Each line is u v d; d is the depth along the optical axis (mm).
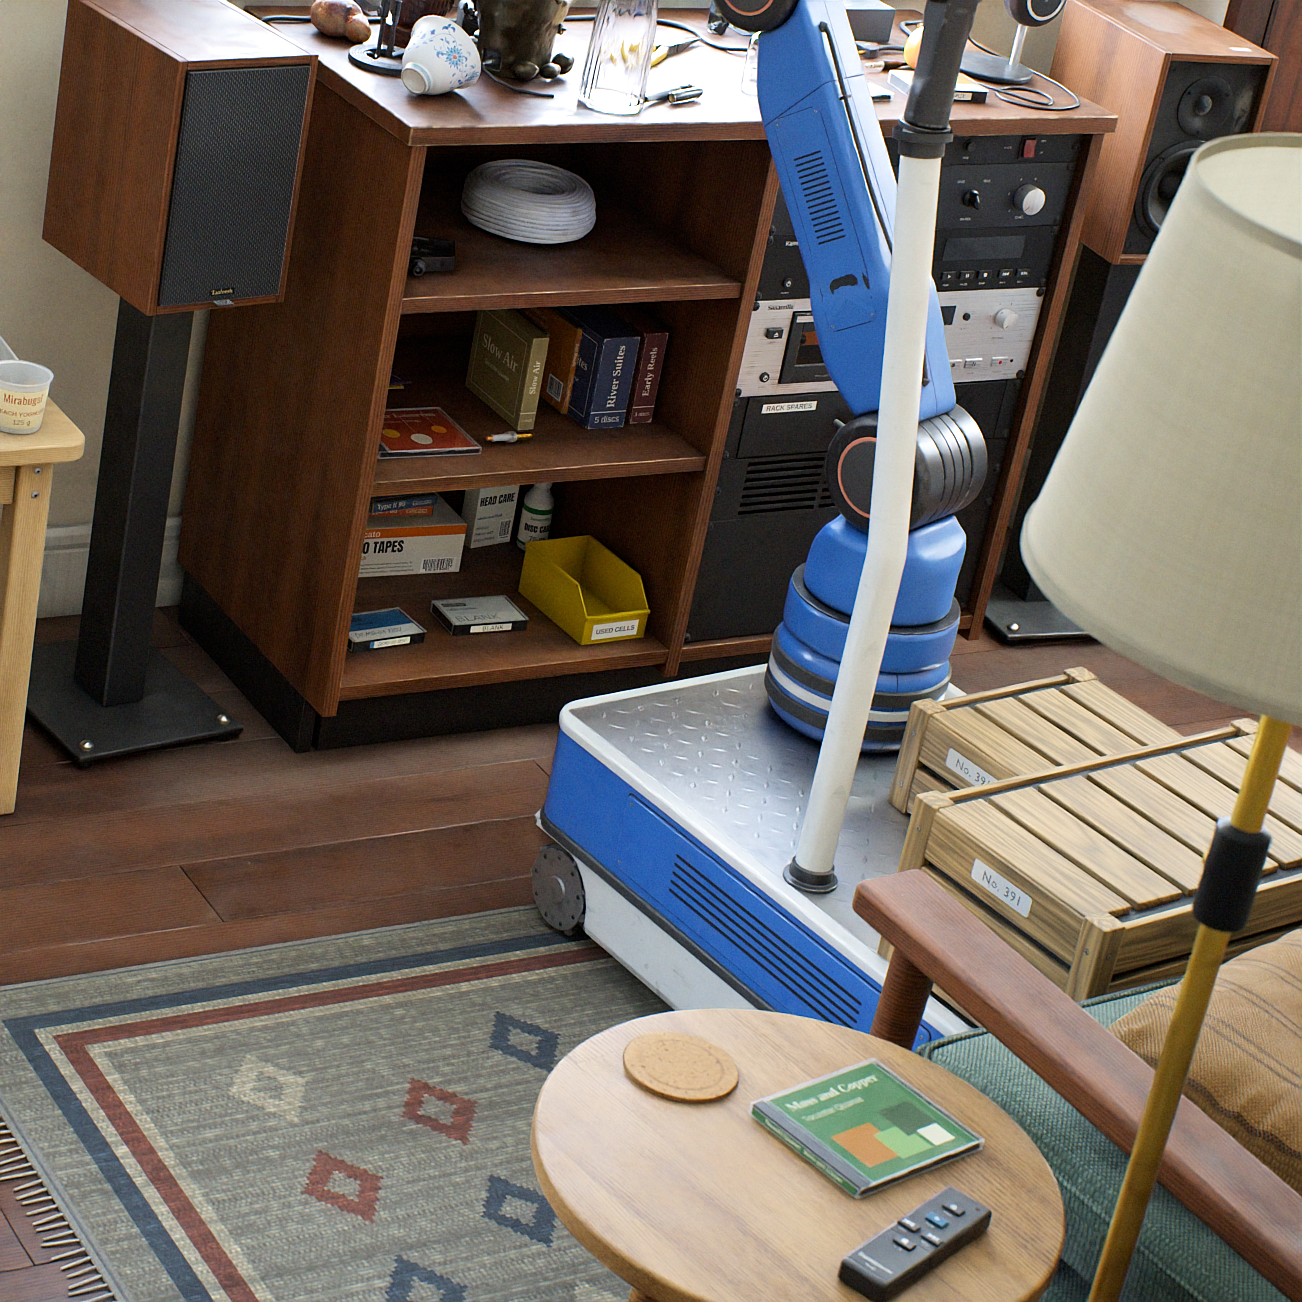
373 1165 3245
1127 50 4367
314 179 3867
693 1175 2425
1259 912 3126
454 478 3894
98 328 4121
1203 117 4377
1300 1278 2322
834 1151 2467
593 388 4073
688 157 4063
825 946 3290
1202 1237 2605
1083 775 3293
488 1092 3396
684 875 3465
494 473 3921
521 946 3675
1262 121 4666
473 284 3823
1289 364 1659
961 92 4076
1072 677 3627
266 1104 3314
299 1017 3471
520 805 3989
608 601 4267
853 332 3545
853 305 3536
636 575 4205
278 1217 3143
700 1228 2365
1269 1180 2416
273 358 3999
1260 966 2767
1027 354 4279
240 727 4019
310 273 3894
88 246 3765
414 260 3820
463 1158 3280
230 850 3781
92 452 4199
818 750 3643
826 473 3588
